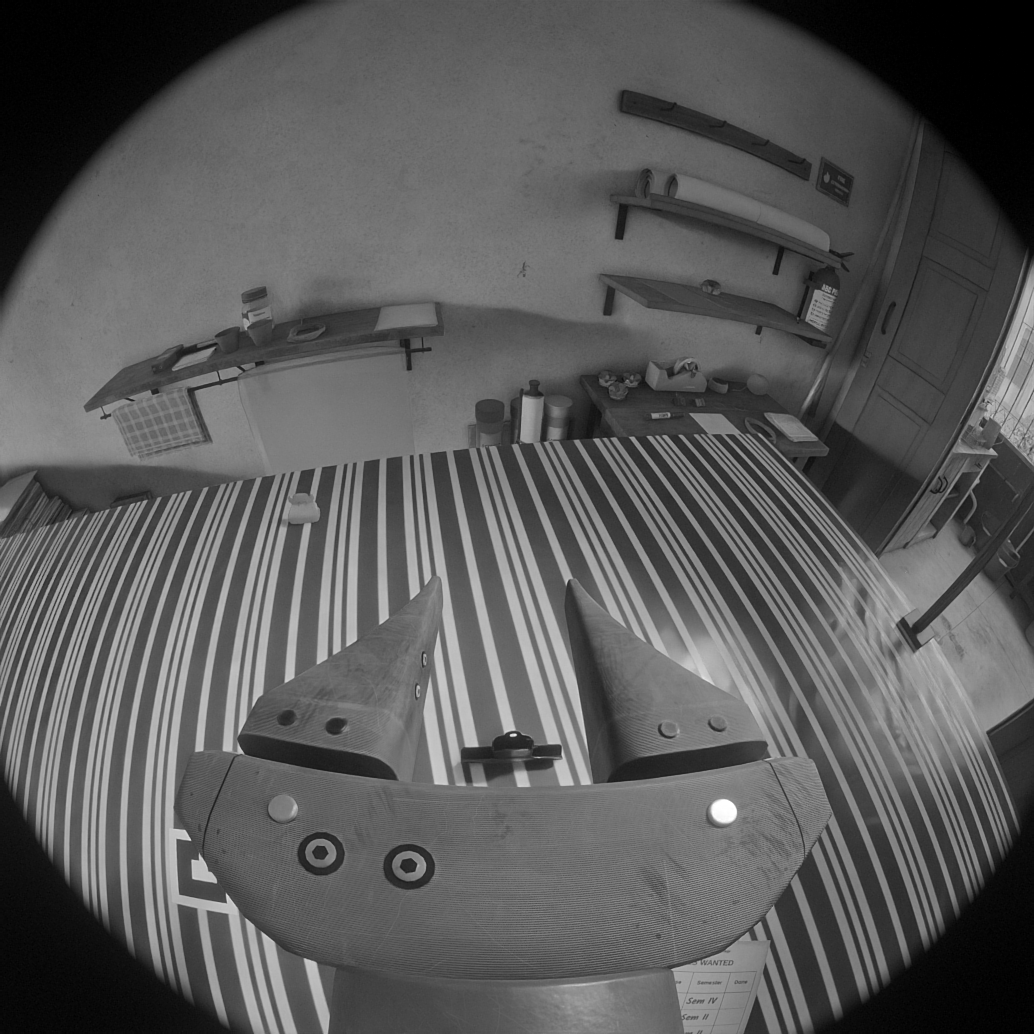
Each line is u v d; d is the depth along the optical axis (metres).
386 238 0.839
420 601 0.127
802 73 0.513
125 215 0.501
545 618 0.466
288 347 0.774
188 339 0.836
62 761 0.229
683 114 0.670
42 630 0.334
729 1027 0.148
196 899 0.195
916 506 1.241
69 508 0.972
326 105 0.532
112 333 0.707
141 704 0.319
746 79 0.571
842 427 1.436
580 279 1.034
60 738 0.246
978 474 1.592
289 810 0.054
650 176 0.803
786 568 0.542
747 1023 0.147
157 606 0.413
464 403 1.250
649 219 0.923
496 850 0.054
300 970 0.178
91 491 1.002
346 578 0.483
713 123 0.687
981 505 2.077
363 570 0.494
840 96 0.545
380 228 0.815
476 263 0.947
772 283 1.110
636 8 0.419
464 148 0.710
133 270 0.622
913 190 0.682
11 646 0.292
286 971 0.173
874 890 0.219
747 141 0.723
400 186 0.748
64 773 0.220
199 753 0.062
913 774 0.306
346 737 0.074
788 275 1.090
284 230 0.738
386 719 0.082
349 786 0.062
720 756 0.077
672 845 0.054
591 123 0.699
